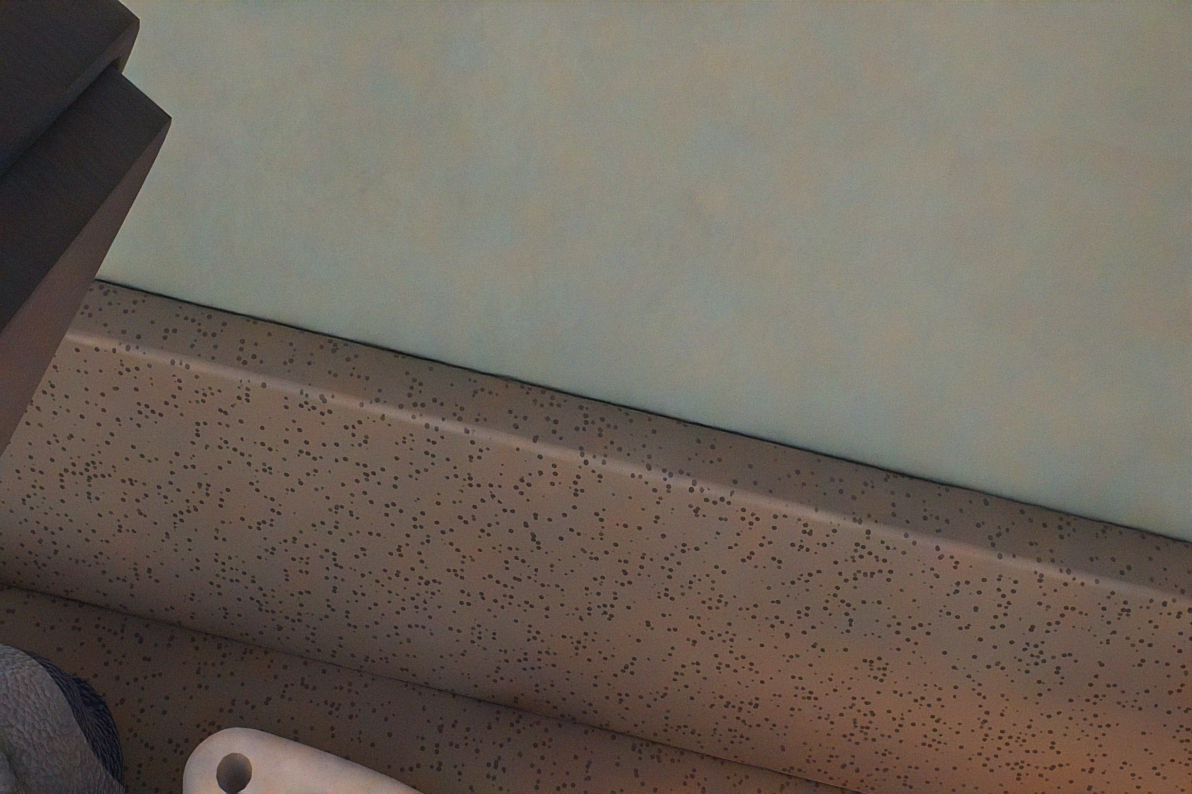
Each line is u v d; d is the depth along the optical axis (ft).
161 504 1.778
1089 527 1.677
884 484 1.678
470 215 1.601
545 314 1.652
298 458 1.713
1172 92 1.426
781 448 1.686
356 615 1.828
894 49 1.442
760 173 1.529
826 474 1.677
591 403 1.690
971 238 1.534
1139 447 1.635
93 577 1.856
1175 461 1.637
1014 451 1.660
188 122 1.590
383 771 1.826
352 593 1.810
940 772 1.828
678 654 1.787
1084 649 1.698
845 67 1.458
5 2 0.172
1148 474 1.651
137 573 1.842
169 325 1.685
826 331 1.614
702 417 1.694
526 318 1.658
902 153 1.496
